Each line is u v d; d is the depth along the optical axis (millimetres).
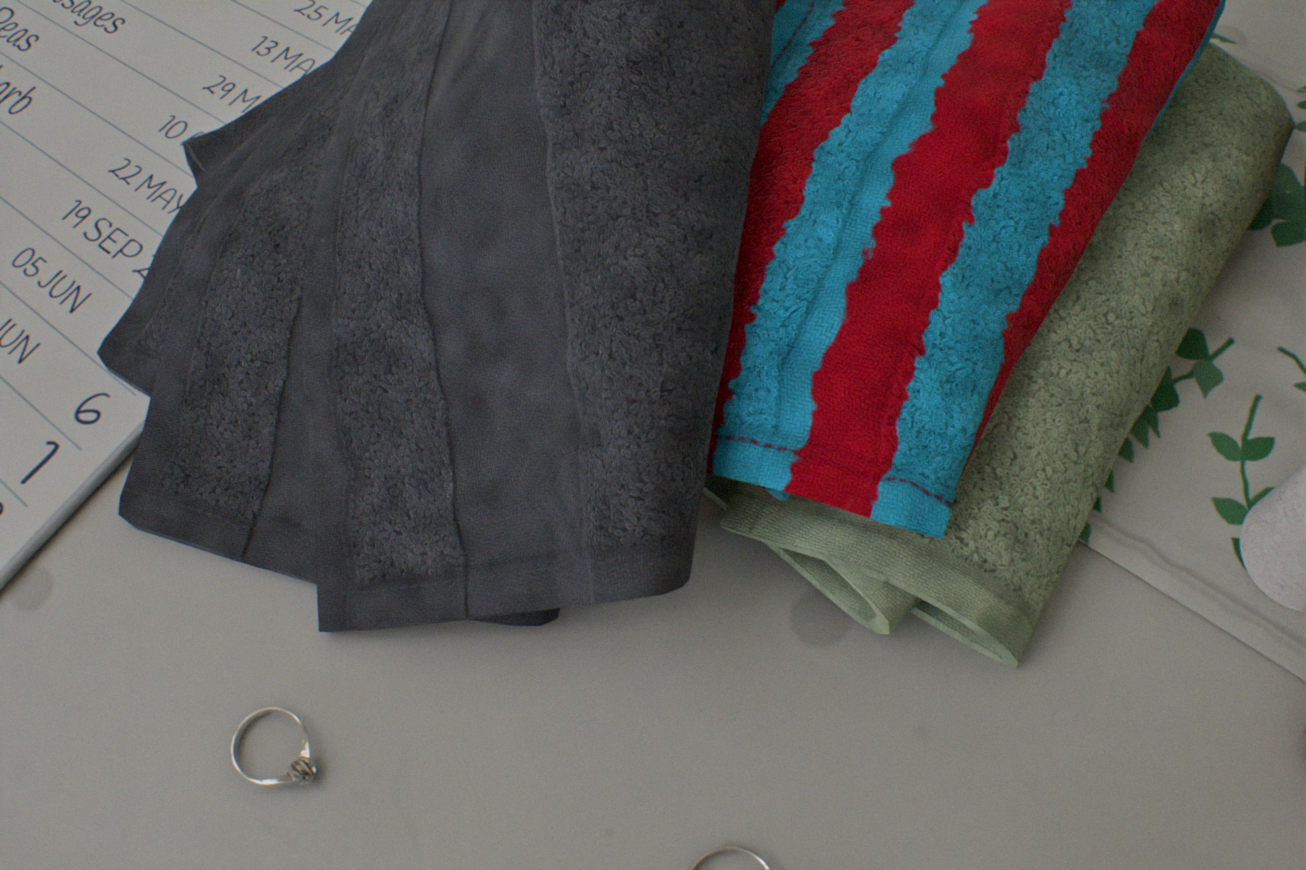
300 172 329
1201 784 260
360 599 290
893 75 281
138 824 273
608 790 271
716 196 261
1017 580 268
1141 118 287
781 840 263
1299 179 343
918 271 265
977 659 280
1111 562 289
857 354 260
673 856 263
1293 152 349
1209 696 270
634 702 281
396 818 271
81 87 399
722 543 300
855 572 271
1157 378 295
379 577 290
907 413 259
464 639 292
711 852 260
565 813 269
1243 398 308
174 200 367
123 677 293
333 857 267
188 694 289
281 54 396
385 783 275
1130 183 299
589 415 260
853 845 261
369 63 334
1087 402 278
